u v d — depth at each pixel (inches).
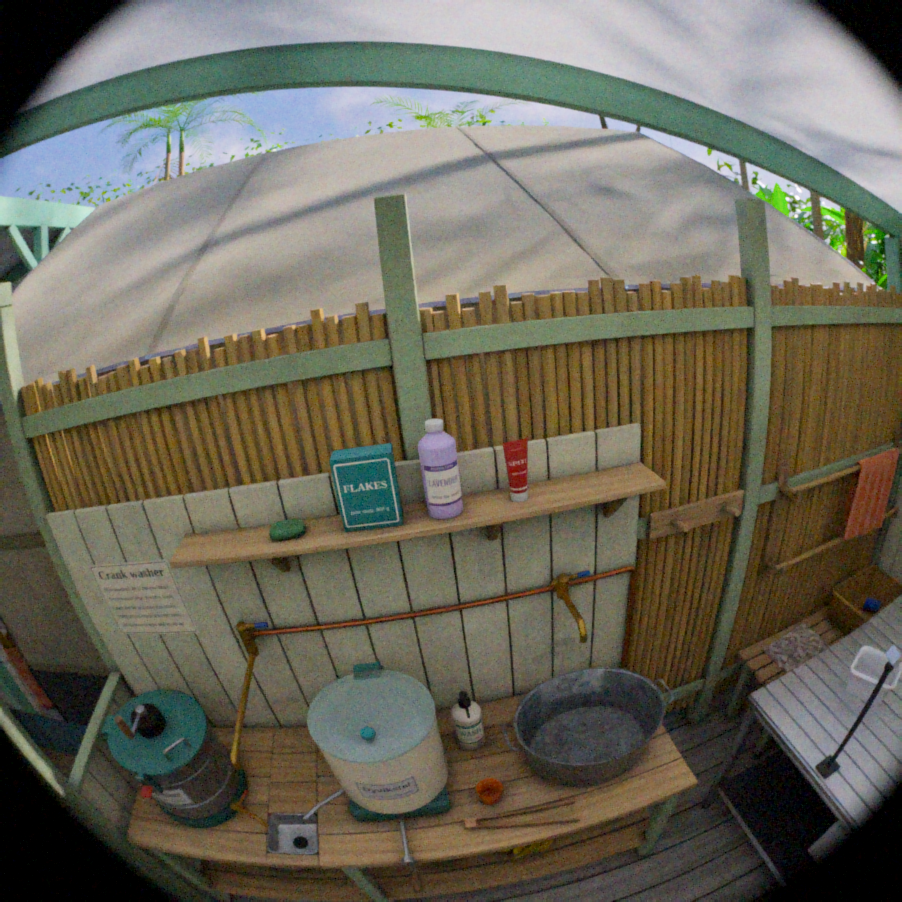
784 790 44.96
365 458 41.15
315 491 45.37
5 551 52.63
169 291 59.08
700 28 26.85
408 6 30.39
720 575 61.66
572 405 49.86
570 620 55.54
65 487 41.97
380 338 44.41
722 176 101.48
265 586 47.38
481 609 52.66
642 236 67.97
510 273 57.54
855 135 35.54
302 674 51.57
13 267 110.89
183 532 44.06
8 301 34.88
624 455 50.09
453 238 65.55
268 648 49.74
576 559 52.89
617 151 110.08
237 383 42.33
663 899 39.79
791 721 39.78
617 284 46.85
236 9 26.25
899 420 62.27
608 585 54.95
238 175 102.03
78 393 39.96
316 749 50.42
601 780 42.39
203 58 35.99
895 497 66.03
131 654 47.10
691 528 55.74
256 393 43.83
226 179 101.04
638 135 128.23
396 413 46.94
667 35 30.00
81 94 32.87
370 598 49.84
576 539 52.07
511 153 101.76
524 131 121.28
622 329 47.38
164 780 33.30
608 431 48.92
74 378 39.32
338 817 40.69
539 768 43.70
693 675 67.53
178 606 46.30
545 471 48.94
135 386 40.93
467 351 45.39
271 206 81.25
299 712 53.42
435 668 54.28
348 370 43.96
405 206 40.18
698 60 33.28
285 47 37.81
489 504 45.67
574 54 39.70
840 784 28.87
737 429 55.01
